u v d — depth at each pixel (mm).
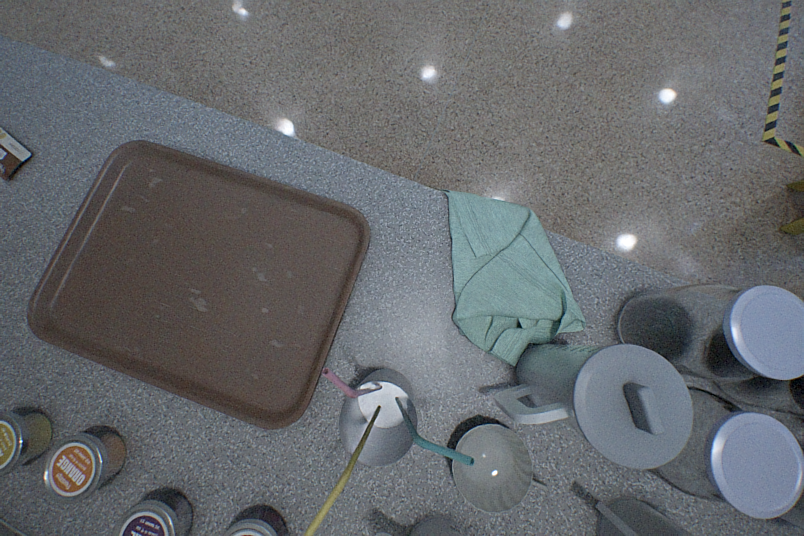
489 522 400
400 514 405
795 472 262
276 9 1668
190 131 515
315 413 430
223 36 1644
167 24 1669
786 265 1351
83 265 474
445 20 1628
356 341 446
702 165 1445
